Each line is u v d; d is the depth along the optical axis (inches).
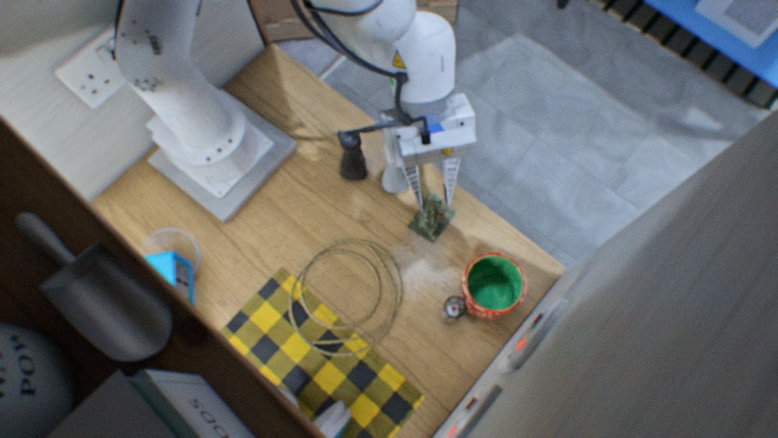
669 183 70.45
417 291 29.99
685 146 72.25
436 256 30.67
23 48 23.08
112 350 13.16
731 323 6.31
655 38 78.19
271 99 34.56
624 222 68.74
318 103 34.37
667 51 77.57
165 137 29.65
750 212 8.70
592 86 75.85
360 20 18.75
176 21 23.11
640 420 6.58
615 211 69.29
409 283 30.16
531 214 69.42
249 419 13.04
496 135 73.52
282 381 28.44
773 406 4.46
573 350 12.92
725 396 5.24
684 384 6.23
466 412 19.42
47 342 13.26
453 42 22.18
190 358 13.58
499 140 73.25
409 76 22.10
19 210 15.11
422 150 22.81
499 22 80.07
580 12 80.34
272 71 35.30
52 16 23.16
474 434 16.72
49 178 15.43
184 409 10.52
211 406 12.10
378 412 27.81
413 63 21.56
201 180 31.61
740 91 74.82
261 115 34.16
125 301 14.02
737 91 75.00
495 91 75.95
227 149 29.30
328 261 30.72
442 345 28.94
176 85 23.67
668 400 6.30
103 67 26.51
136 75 22.41
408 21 19.55
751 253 7.36
